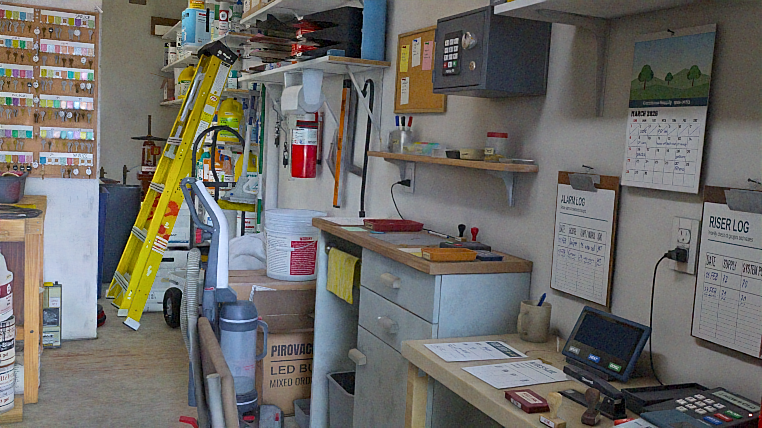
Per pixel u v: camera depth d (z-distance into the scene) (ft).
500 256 6.589
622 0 5.048
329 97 11.886
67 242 13.244
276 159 14.617
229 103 15.308
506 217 7.108
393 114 9.571
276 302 11.022
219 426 3.849
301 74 11.447
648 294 5.377
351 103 10.814
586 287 5.933
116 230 18.378
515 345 5.980
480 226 7.549
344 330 9.517
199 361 5.030
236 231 15.423
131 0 23.983
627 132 5.507
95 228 13.409
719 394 4.563
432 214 8.531
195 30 17.684
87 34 12.943
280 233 11.190
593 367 5.355
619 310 5.655
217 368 3.997
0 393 9.635
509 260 6.664
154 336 14.059
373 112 10.190
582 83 6.088
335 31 9.781
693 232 4.980
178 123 15.729
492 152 6.844
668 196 5.210
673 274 5.159
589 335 5.529
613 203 5.641
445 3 8.296
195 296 9.117
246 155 14.595
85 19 12.867
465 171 7.842
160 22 24.107
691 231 4.995
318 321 9.353
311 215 11.193
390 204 9.627
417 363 5.653
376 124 9.963
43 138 12.856
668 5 5.126
